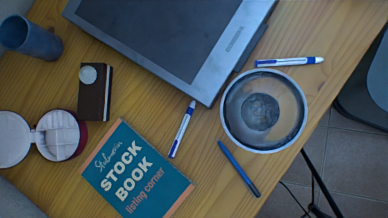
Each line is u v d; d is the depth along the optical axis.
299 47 0.429
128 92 0.481
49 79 0.515
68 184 0.491
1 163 0.423
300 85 0.425
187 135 0.454
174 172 0.439
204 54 0.401
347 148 1.073
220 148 0.442
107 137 0.467
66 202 0.489
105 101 0.466
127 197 0.452
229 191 0.434
